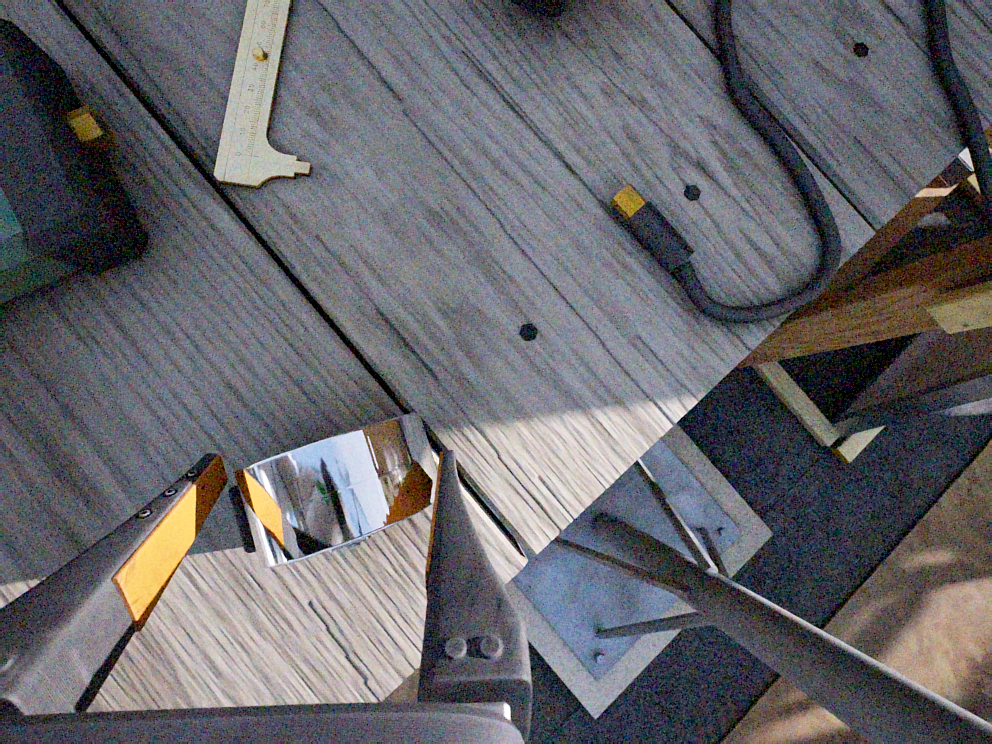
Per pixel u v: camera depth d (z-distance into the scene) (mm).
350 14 227
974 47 258
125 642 119
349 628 193
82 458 192
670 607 991
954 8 260
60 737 78
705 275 227
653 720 1008
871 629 1065
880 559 1098
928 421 1152
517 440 209
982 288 529
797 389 1102
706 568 589
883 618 1071
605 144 231
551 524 206
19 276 180
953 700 1063
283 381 203
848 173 241
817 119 243
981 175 244
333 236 213
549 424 211
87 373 196
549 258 221
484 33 232
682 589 586
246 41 217
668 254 215
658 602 984
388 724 81
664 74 238
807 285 226
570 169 227
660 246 215
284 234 211
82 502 190
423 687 94
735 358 223
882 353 1163
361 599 195
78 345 197
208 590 190
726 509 1028
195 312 203
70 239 173
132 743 77
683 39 242
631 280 223
